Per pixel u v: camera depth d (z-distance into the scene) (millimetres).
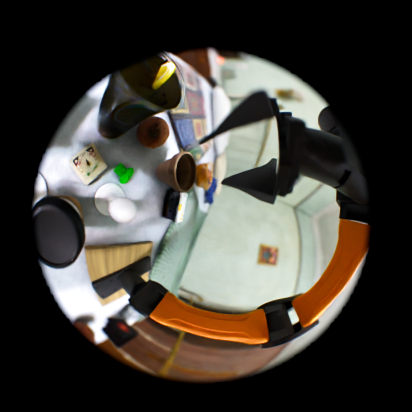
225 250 905
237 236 971
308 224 777
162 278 303
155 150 146
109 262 79
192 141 236
